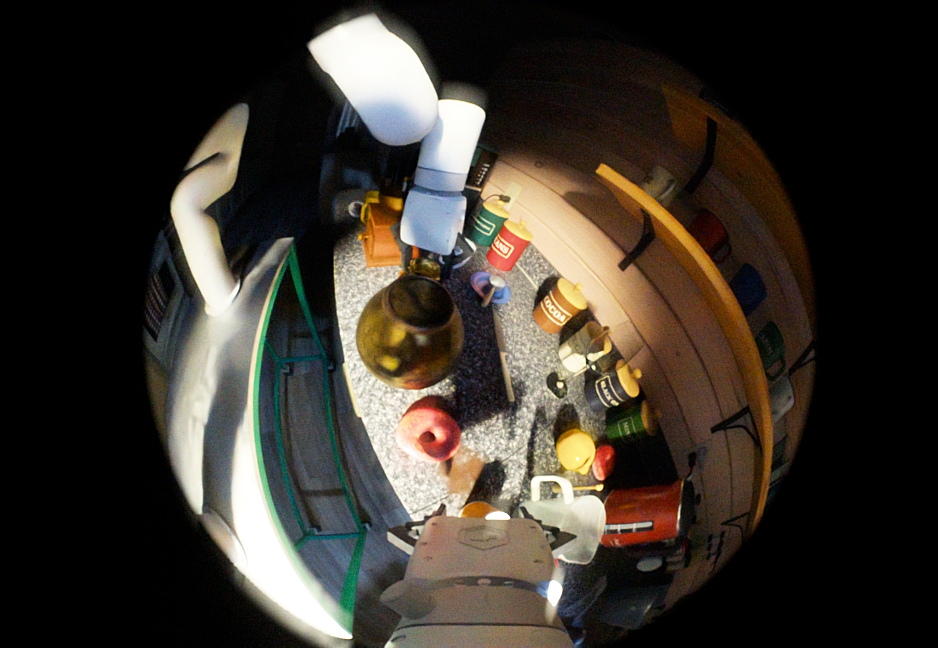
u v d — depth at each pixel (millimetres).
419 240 299
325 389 773
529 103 435
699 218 177
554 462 330
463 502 232
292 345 934
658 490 190
